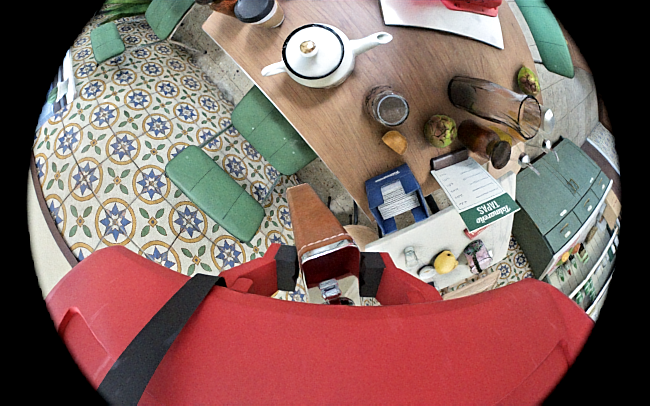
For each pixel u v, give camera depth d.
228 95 0.974
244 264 0.066
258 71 0.303
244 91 0.960
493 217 0.225
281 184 1.128
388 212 0.423
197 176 0.471
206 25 0.217
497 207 0.231
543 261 0.564
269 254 0.077
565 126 0.526
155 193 0.454
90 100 0.182
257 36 0.252
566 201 0.465
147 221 0.400
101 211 0.252
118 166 0.335
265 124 0.661
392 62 0.272
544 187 0.689
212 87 0.890
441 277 0.727
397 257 0.636
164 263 0.403
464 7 0.132
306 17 0.228
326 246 0.065
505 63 0.190
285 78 0.312
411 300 0.052
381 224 0.409
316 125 0.373
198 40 0.696
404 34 0.229
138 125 0.426
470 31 0.172
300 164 0.770
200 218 0.588
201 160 0.498
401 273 0.069
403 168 0.394
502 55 0.181
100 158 0.265
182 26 0.588
